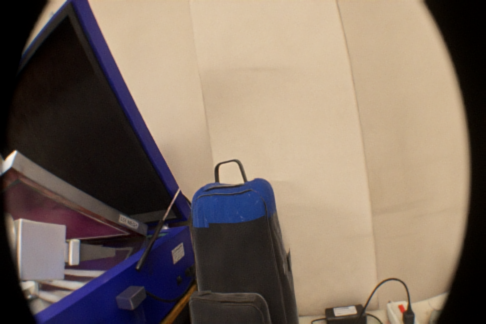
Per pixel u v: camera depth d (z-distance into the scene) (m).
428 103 0.608
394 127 0.649
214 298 0.442
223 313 0.424
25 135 0.758
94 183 0.843
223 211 0.491
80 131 0.703
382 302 0.695
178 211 0.786
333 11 0.535
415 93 0.619
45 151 0.788
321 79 0.560
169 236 0.725
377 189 0.680
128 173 0.779
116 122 0.662
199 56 0.662
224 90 0.645
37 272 0.176
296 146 0.594
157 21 0.885
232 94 0.639
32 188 0.480
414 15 0.593
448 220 0.608
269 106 0.608
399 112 0.641
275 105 0.603
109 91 0.553
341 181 0.565
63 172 0.839
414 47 0.606
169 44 0.874
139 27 0.916
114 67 0.556
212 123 0.665
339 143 0.559
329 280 0.592
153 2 0.885
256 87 0.615
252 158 0.635
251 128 0.629
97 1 0.990
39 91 0.633
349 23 0.665
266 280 0.457
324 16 0.543
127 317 0.482
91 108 0.645
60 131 0.717
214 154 0.671
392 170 0.661
